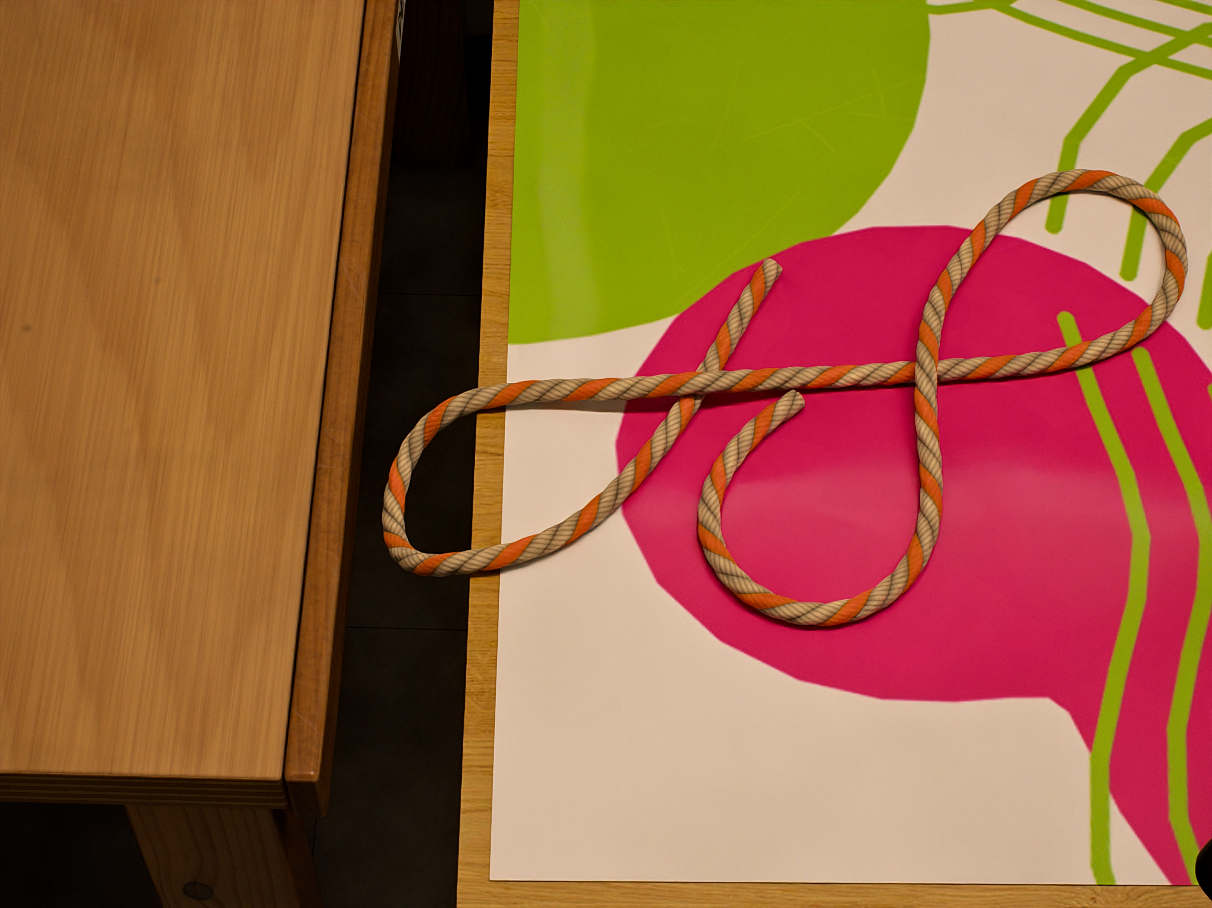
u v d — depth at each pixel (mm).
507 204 1141
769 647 1019
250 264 1142
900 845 973
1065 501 1055
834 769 991
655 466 1060
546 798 984
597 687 1010
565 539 1037
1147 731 999
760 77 1178
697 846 974
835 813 981
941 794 985
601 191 1143
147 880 1774
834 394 1084
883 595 1021
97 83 1199
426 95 2033
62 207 1159
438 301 2038
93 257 1144
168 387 1107
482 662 1017
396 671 1861
